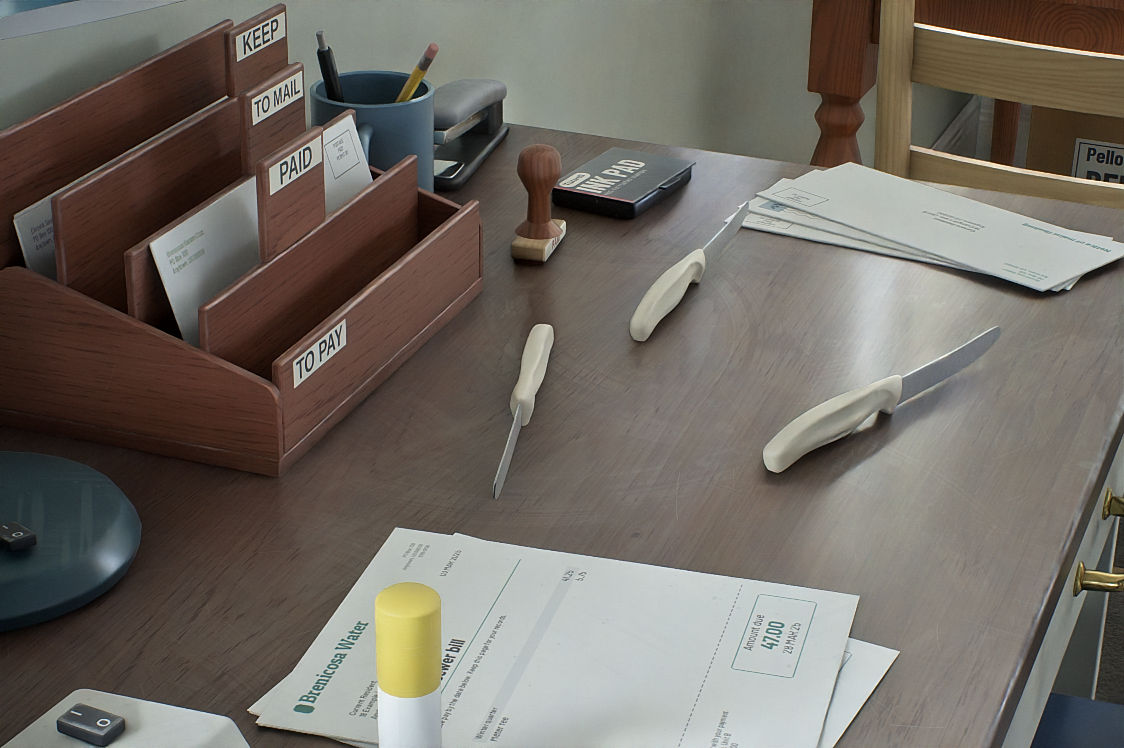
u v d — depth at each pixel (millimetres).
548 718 903
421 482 1104
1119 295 1355
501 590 1000
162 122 1263
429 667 810
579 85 2012
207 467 1116
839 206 1481
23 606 959
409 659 804
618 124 2132
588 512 1077
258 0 1425
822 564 1032
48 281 1112
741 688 926
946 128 3717
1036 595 1008
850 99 2321
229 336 1117
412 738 819
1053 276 1366
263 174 1127
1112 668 2360
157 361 1104
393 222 1298
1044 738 1424
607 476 1114
